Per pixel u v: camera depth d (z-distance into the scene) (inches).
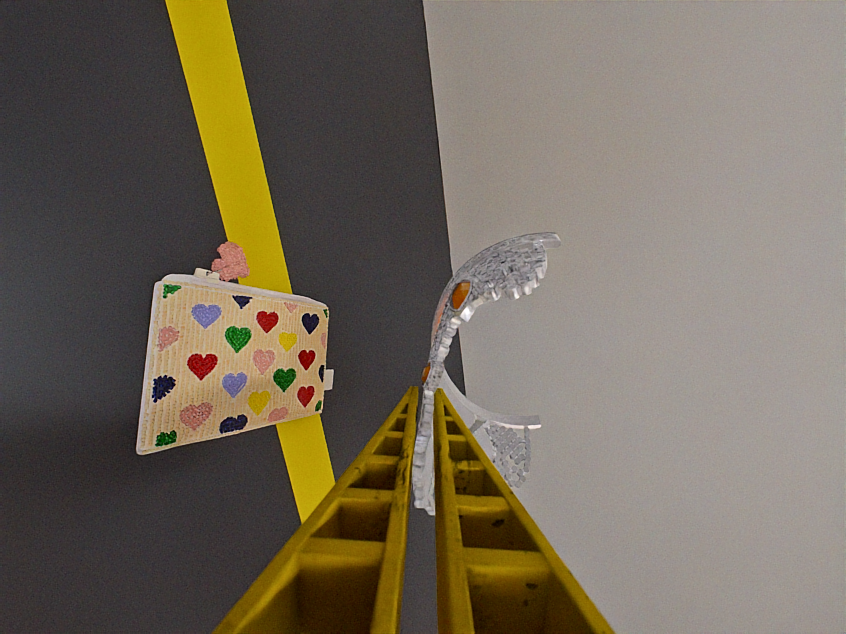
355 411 11.96
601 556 19.59
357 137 12.21
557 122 15.21
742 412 14.45
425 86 17.02
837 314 12.27
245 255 8.32
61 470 5.46
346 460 11.52
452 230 19.17
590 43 13.91
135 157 6.37
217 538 7.66
